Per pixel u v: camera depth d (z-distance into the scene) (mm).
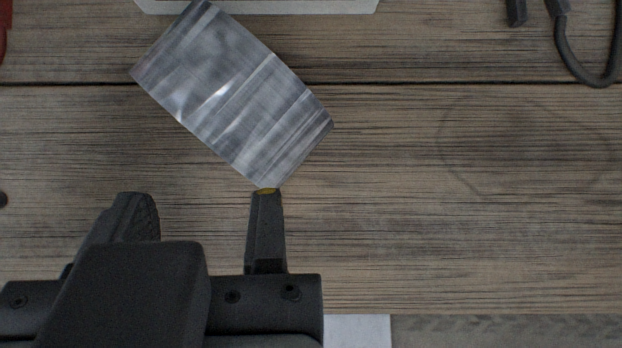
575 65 341
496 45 354
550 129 351
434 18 354
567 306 345
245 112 239
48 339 97
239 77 236
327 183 348
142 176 348
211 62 236
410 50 353
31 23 353
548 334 1235
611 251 347
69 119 349
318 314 128
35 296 135
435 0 355
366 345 1217
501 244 347
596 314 1237
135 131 349
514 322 1235
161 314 102
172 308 104
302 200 348
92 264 115
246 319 127
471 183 349
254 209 177
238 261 346
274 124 246
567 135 351
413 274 346
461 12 355
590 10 355
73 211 347
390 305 345
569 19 355
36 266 345
